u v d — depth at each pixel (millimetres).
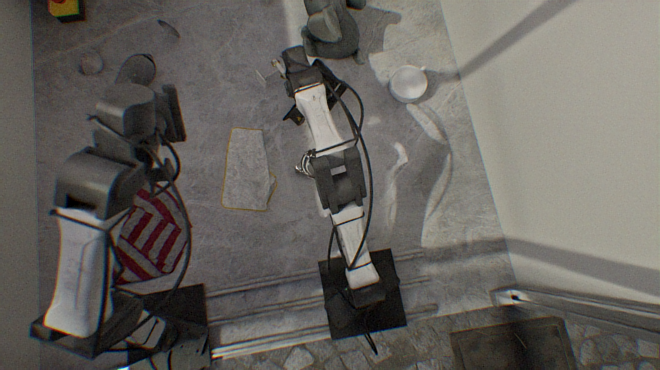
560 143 755
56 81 1102
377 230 1034
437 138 1093
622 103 603
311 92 785
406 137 1091
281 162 1067
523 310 1775
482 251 1029
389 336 1739
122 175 473
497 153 995
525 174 888
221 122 1088
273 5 1170
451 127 1101
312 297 991
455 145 1090
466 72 1088
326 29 996
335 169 1067
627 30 575
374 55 1143
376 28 1162
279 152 1073
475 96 1059
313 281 1002
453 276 1013
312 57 1137
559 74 727
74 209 473
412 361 1723
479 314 1768
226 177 1053
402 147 1085
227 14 1160
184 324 939
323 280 977
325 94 800
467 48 1060
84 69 1075
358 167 708
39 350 951
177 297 961
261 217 1034
